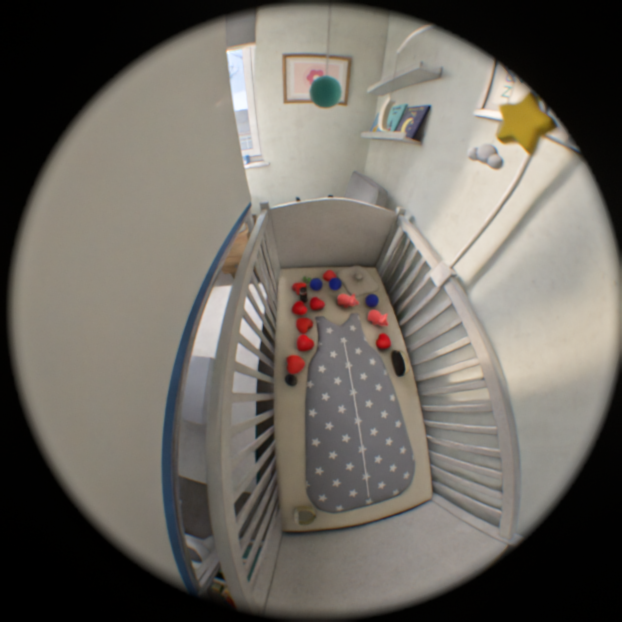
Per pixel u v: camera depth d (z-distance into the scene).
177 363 0.228
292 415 0.446
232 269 1.286
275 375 0.523
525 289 0.176
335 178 0.978
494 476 0.126
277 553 0.140
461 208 0.314
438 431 0.414
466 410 0.282
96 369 0.076
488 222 0.216
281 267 0.830
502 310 0.241
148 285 0.167
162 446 0.140
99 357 0.082
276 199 1.097
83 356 0.062
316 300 0.642
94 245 0.072
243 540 0.101
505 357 0.226
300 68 0.294
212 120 0.201
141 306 0.155
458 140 0.217
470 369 0.334
